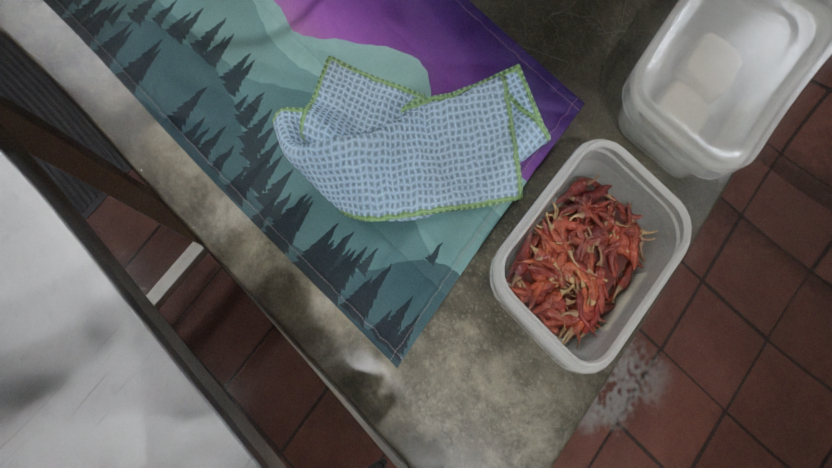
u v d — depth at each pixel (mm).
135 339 369
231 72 387
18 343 369
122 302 374
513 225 364
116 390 362
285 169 371
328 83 373
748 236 1157
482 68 386
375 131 334
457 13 396
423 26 394
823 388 1090
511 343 347
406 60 388
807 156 1195
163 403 360
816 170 1187
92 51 396
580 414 338
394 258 357
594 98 384
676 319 1121
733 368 1099
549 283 323
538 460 332
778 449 1065
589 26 396
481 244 358
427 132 357
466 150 360
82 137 1220
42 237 385
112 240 1171
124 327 371
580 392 341
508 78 381
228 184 369
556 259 328
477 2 401
